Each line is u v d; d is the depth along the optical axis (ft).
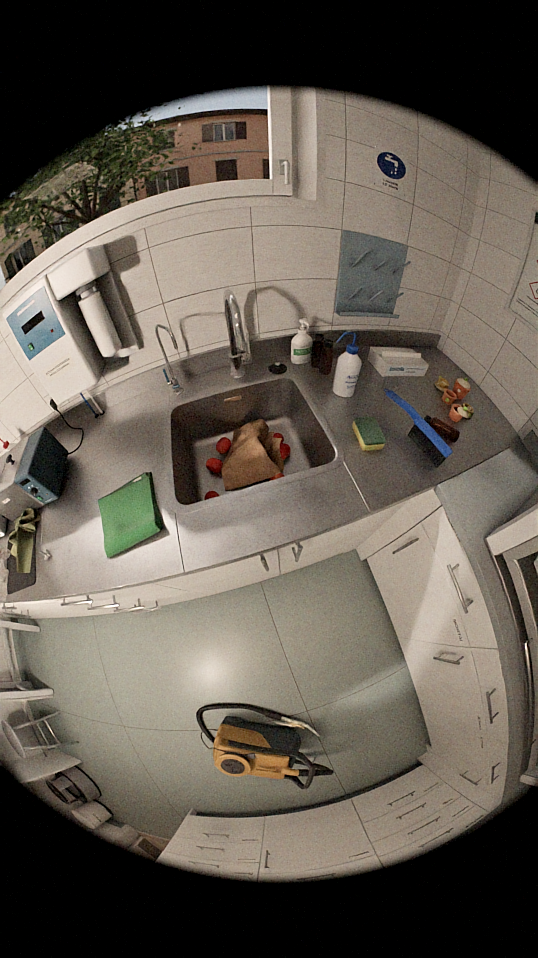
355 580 4.101
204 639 3.569
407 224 1.242
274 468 2.355
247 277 1.750
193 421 2.524
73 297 1.053
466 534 1.515
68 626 3.300
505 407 2.228
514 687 0.712
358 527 2.542
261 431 2.489
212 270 1.572
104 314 1.284
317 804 1.370
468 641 1.552
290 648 3.513
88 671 2.834
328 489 1.748
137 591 2.102
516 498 1.645
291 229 1.348
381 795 1.103
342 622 3.718
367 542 3.808
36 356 1.069
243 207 1.040
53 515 1.632
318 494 1.729
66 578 1.344
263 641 3.583
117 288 1.294
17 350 1.072
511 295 1.229
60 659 2.785
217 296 1.843
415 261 1.731
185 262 1.399
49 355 1.158
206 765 2.042
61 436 2.188
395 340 2.870
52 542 1.492
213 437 2.820
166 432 2.067
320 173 0.731
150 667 3.171
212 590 3.257
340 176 0.755
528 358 1.512
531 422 1.834
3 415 1.457
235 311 1.375
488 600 1.248
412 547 2.504
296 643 3.558
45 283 0.630
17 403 1.521
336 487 1.755
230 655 3.436
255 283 1.835
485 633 1.321
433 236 1.328
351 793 1.503
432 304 2.370
